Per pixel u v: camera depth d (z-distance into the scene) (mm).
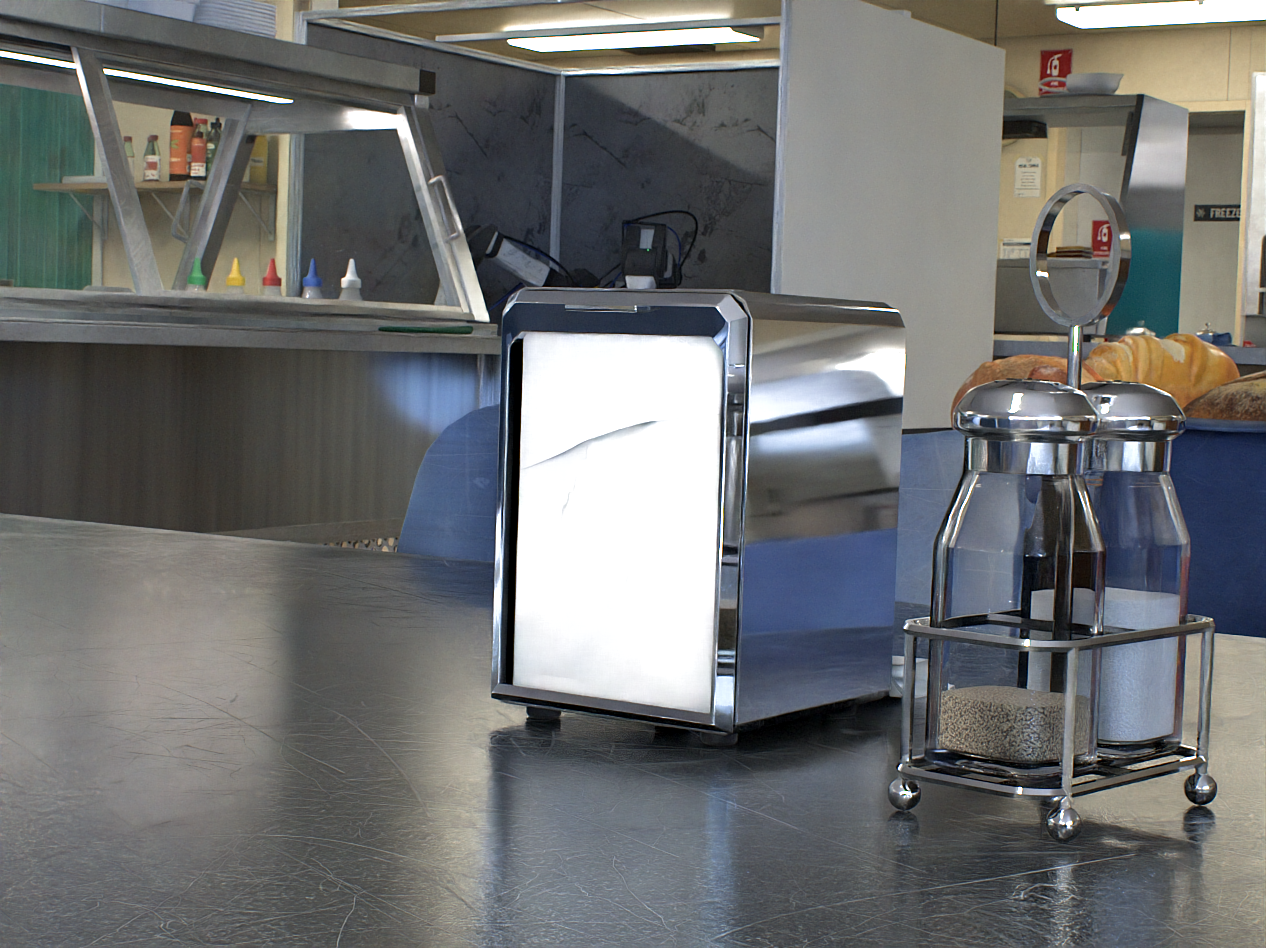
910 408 5160
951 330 5328
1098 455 627
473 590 1131
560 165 6215
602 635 723
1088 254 5886
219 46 3539
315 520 3570
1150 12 8872
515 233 6083
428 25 10307
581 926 483
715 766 674
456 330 3494
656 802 618
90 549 1273
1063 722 582
